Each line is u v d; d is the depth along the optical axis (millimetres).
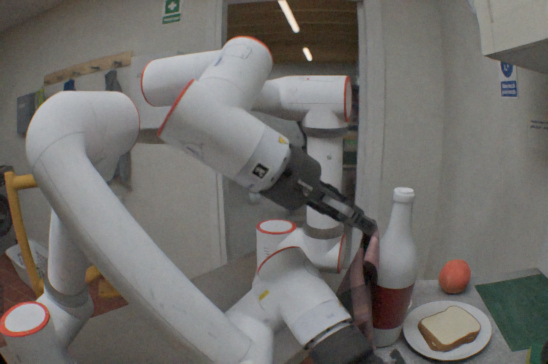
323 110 733
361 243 450
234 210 4093
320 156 778
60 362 391
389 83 1683
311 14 3955
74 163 298
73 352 549
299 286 409
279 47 6406
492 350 389
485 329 440
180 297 324
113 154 440
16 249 1966
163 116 1794
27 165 2318
